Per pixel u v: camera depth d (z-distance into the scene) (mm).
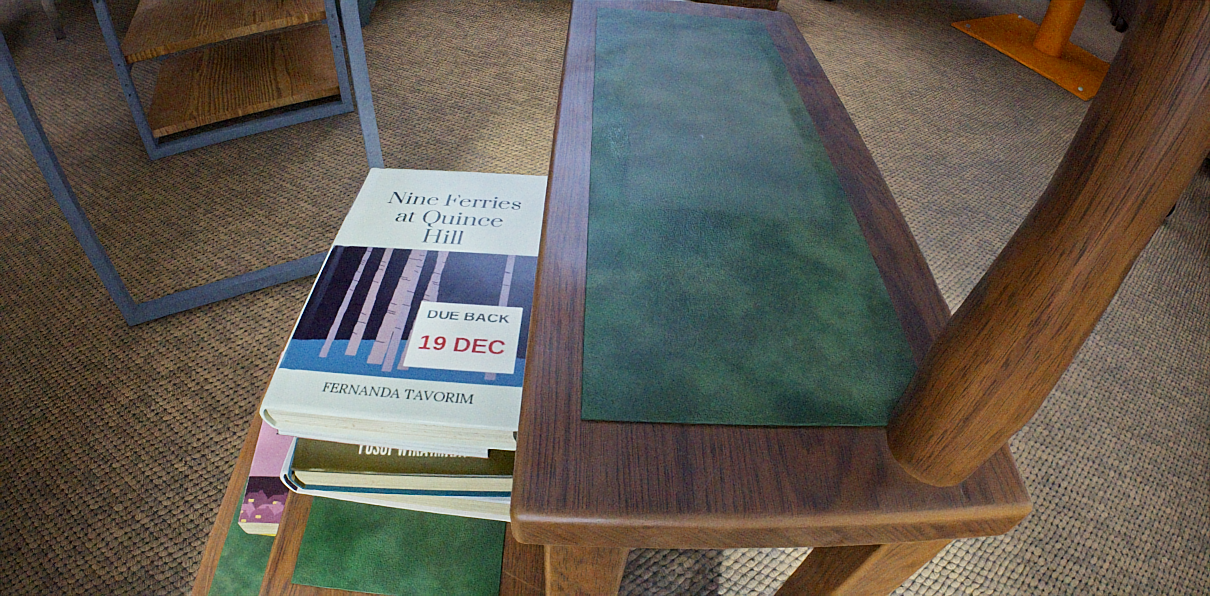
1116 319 1133
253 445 611
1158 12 95
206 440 820
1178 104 97
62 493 725
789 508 184
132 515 724
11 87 626
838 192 301
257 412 640
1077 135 124
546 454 192
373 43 1738
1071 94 1954
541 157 1361
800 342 230
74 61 1667
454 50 1720
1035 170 1524
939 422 174
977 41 2188
